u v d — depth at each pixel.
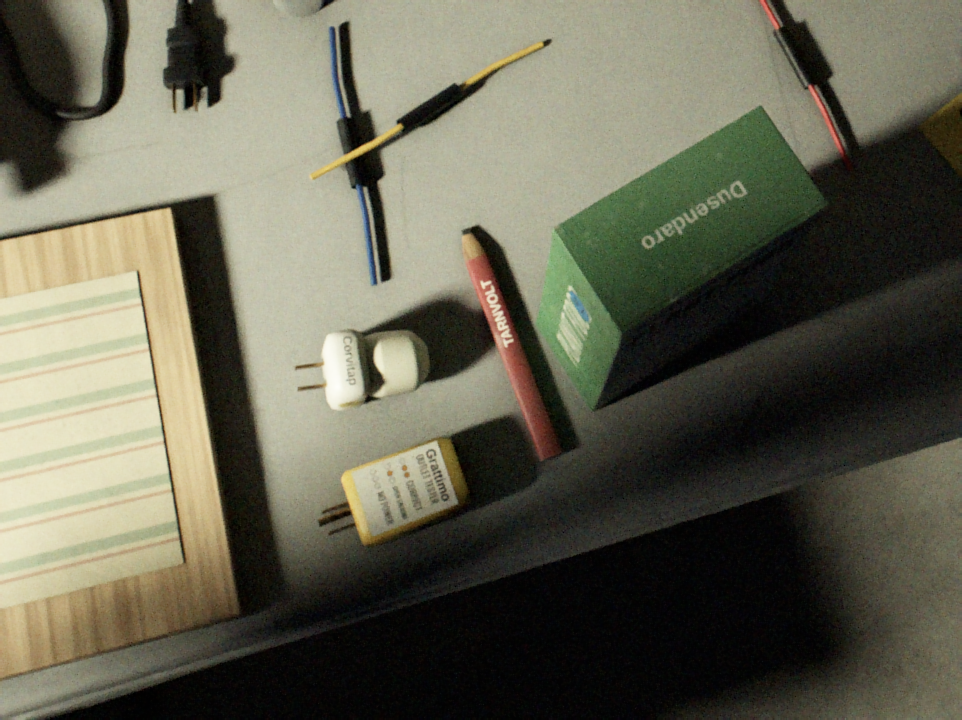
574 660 1.659
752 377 1.033
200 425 0.945
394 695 1.617
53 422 0.930
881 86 1.118
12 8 1.026
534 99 1.069
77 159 1.001
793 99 1.102
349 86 1.049
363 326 0.999
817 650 1.706
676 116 1.083
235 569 0.933
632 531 1.005
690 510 1.005
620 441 1.004
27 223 0.983
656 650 1.677
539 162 1.055
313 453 0.969
